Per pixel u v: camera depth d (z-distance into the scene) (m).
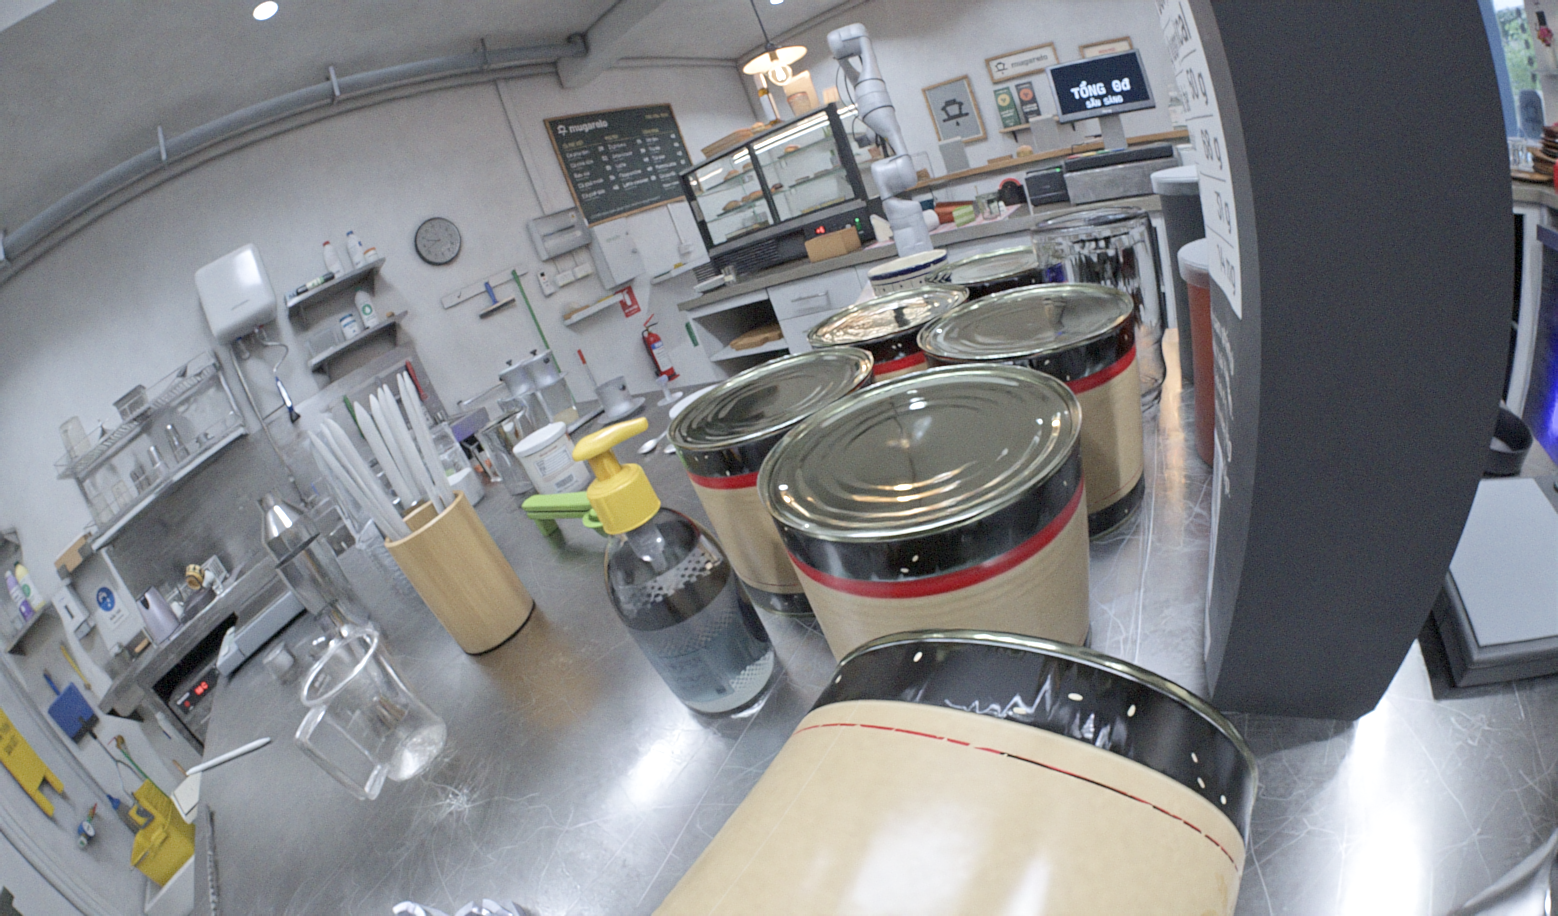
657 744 0.263
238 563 1.561
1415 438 0.080
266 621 0.582
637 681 0.314
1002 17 3.089
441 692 0.356
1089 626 0.218
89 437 0.924
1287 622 0.128
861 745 0.095
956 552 0.159
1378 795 0.094
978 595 0.167
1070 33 2.912
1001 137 3.664
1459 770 0.073
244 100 1.200
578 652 0.359
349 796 0.259
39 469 0.668
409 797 0.254
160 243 1.160
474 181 2.568
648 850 0.201
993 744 0.082
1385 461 0.089
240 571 1.463
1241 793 0.072
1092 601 0.251
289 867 0.192
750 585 0.335
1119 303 0.271
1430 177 0.053
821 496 0.201
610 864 0.197
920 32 3.462
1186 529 0.263
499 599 0.399
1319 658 0.124
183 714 0.925
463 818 0.234
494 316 2.749
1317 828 0.101
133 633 1.039
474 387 2.663
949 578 0.164
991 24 3.164
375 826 0.231
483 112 2.544
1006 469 0.174
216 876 0.168
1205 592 0.221
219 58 0.861
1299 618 0.125
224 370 1.533
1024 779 0.074
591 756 0.265
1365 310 0.079
